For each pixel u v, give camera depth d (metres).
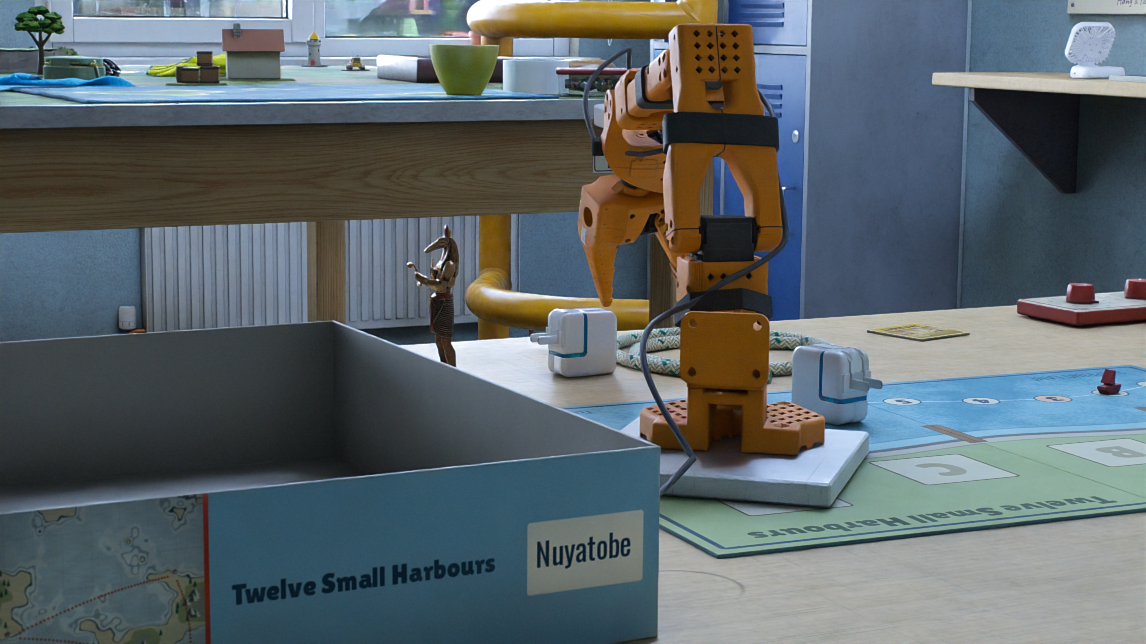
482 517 0.831
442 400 1.069
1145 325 1.789
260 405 1.196
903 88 4.771
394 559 0.815
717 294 1.216
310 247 4.501
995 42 4.759
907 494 1.136
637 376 1.513
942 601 0.937
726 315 1.151
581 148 2.882
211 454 1.186
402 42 5.492
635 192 1.442
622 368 1.547
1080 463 1.219
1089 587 0.962
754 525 1.064
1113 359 1.608
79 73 3.375
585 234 1.457
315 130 2.709
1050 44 4.578
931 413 1.370
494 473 0.831
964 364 1.579
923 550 1.026
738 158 1.242
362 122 2.670
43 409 1.136
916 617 0.911
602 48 5.691
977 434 1.302
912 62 4.772
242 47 3.465
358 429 1.182
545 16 4.337
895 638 0.880
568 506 0.849
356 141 2.736
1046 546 1.036
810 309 4.746
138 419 1.162
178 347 1.167
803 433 1.181
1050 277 4.625
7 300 5.080
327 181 2.726
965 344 1.675
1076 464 1.216
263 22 5.296
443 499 0.822
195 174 2.647
